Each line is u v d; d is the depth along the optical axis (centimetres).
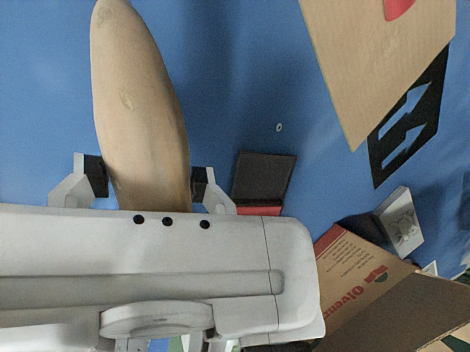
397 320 34.3
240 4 23.8
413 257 77.8
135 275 10.9
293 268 12.9
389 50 31.6
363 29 28.9
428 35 32.4
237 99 28.4
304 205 44.0
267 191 38.3
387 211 52.1
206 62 25.3
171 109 12.7
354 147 39.0
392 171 46.7
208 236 12.2
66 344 8.4
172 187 14.2
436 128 43.8
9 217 10.1
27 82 21.9
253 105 29.5
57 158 25.8
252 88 28.3
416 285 35.9
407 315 33.6
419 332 30.7
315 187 42.0
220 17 23.8
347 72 31.1
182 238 11.8
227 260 12.1
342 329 42.1
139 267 10.8
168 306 9.2
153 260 11.1
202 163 31.7
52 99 23.0
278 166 36.1
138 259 10.9
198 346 42.3
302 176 39.4
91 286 10.3
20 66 21.3
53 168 26.2
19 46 20.7
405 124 40.5
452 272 102.2
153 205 14.4
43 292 9.8
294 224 13.9
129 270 10.7
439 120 43.0
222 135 30.4
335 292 45.6
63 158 25.9
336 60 29.7
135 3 21.4
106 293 10.4
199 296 11.4
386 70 33.0
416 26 31.1
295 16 26.0
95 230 10.9
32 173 25.9
